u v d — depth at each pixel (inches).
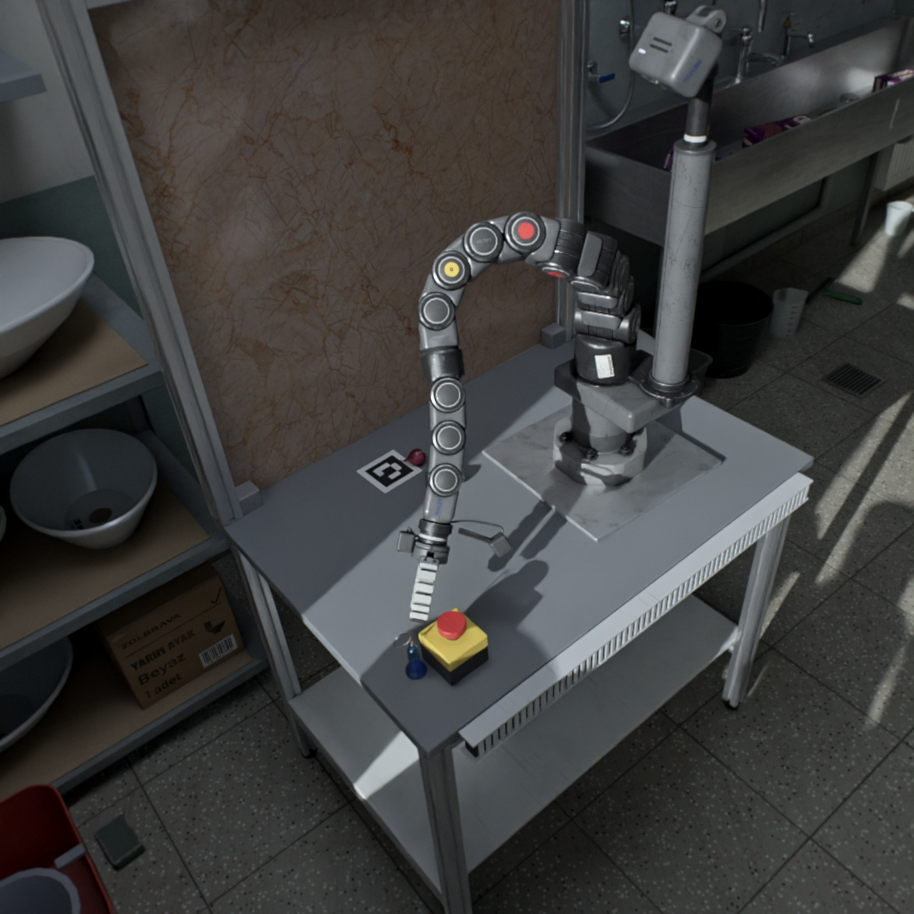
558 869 66.66
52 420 55.13
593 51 91.24
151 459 69.55
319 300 54.93
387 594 51.26
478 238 43.56
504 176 60.10
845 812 68.62
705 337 111.16
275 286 52.33
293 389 56.98
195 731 78.37
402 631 49.04
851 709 75.66
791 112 113.16
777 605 85.05
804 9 110.17
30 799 64.76
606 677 69.18
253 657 79.42
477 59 53.99
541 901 64.91
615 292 47.68
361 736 66.50
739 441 60.00
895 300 127.25
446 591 51.14
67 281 61.18
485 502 56.90
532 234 43.69
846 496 96.20
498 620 49.20
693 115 41.94
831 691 77.19
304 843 69.57
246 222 49.08
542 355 69.96
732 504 55.22
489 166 58.78
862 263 136.40
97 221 69.51
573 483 57.20
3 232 65.52
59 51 38.57
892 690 76.85
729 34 103.46
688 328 49.20
